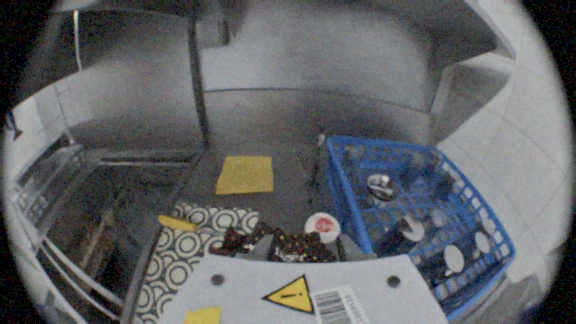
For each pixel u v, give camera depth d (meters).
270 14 0.354
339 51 0.429
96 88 0.347
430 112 0.539
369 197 0.378
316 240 0.280
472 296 0.113
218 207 0.371
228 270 0.066
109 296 0.148
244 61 0.446
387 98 0.521
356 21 0.359
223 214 0.357
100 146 0.558
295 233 0.337
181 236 0.299
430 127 0.563
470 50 0.221
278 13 0.353
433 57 0.384
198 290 0.052
